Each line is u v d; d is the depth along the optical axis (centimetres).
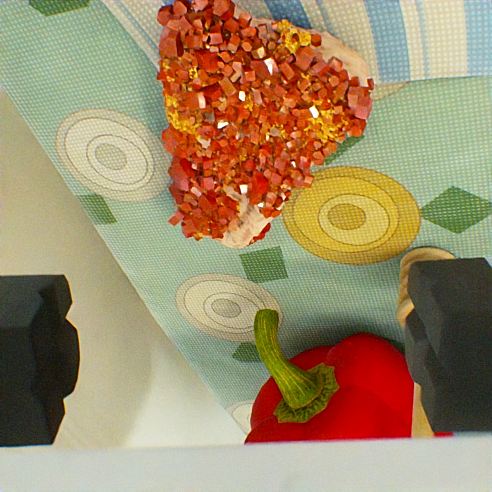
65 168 24.8
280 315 28.6
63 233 34.7
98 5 19.5
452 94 19.3
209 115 19.2
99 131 23.0
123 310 39.4
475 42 17.7
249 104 18.2
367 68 17.7
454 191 21.8
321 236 24.6
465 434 32.6
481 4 17.0
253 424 27.5
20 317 8.1
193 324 30.4
